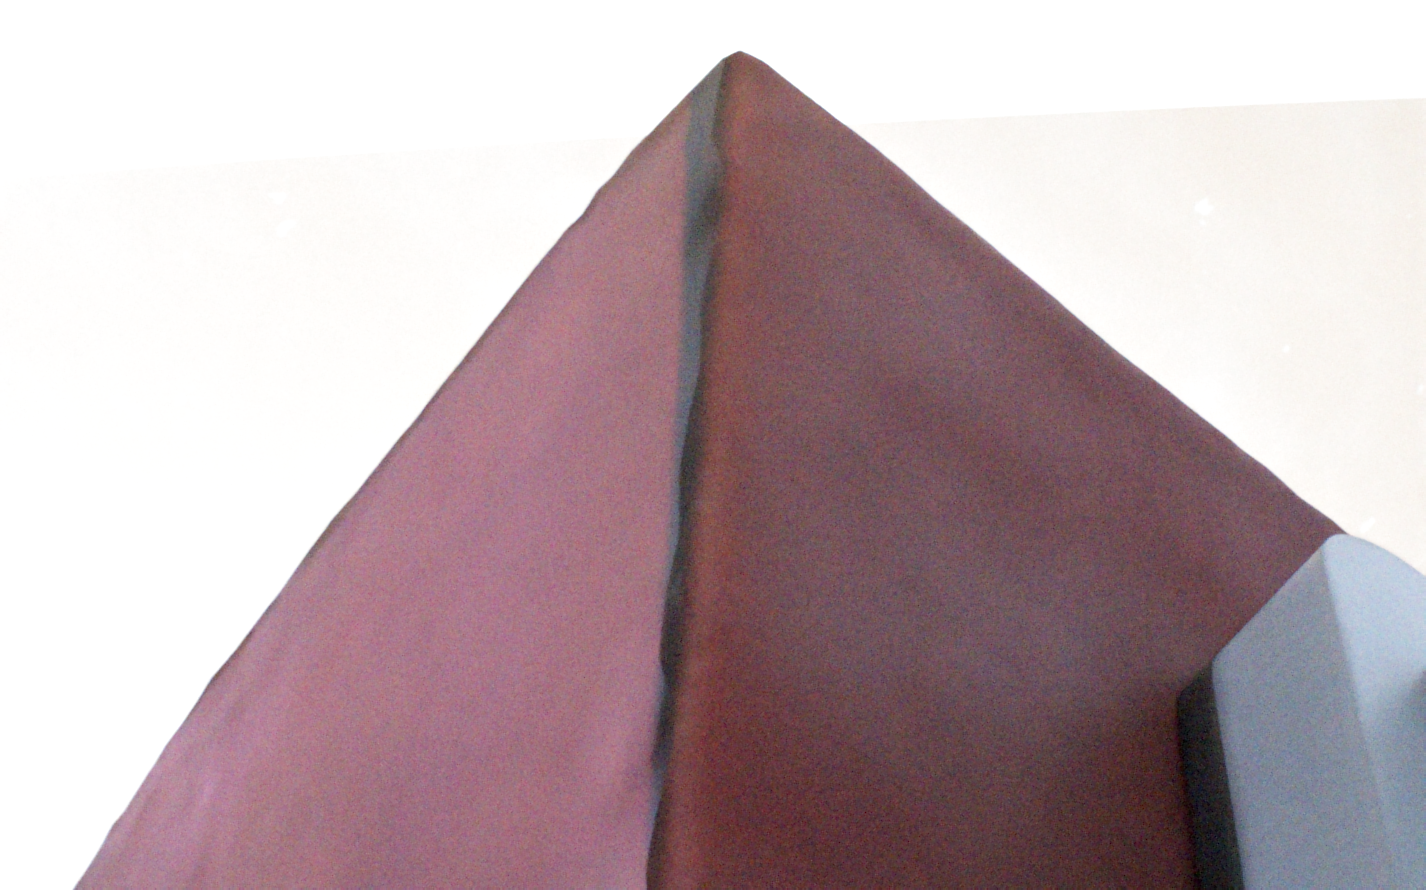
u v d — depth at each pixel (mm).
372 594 104
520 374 103
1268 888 79
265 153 273
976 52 292
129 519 300
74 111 264
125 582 303
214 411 298
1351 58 307
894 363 94
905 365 95
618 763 73
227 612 309
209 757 112
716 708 72
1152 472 103
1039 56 295
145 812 118
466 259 300
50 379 290
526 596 88
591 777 74
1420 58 310
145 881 111
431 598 97
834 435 87
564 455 93
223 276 292
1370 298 340
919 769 77
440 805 83
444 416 109
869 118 292
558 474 92
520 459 97
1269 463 346
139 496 299
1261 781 83
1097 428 103
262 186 289
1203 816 85
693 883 67
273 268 293
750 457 82
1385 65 309
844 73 288
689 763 70
